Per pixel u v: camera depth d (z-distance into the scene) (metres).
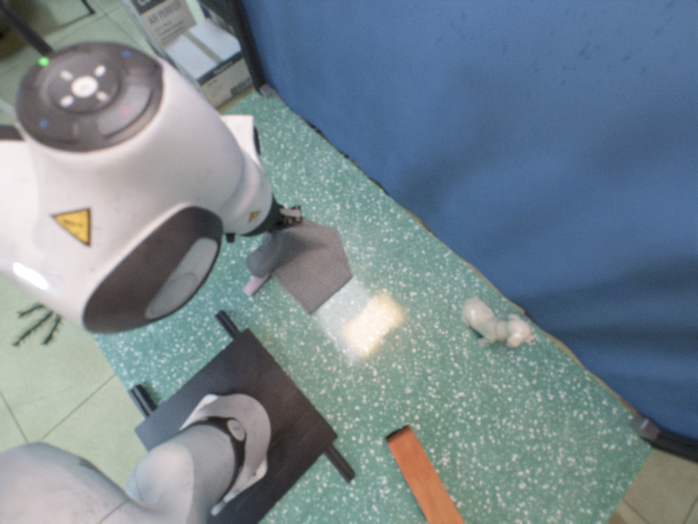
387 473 0.526
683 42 0.197
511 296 0.603
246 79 1.800
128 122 0.123
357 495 0.516
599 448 0.535
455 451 0.536
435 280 0.637
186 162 0.153
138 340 0.603
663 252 0.309
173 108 0.135
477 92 0.350
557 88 0.279
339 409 0.560
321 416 0.533
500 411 0.556
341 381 0.575
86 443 1.228
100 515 0.208
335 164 0.733
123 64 0.129
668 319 0.360
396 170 0.603
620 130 0.261
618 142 0.269
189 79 1.672
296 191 0.710
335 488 0.519
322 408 0.560
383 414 0.556
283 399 0.542
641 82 0.228
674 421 0.488
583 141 0.291
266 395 0.544
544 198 0.375
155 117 0.129
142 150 0.129
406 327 0.607
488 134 0.381
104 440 1.231
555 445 0.537
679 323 0.352
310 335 0.603
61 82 0.124
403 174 0.589
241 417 0.473
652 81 0.223
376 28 0.392
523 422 0.550
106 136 0.121
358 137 0.640
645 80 0.225
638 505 1.142
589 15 0.229
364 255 0.657
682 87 0.213
